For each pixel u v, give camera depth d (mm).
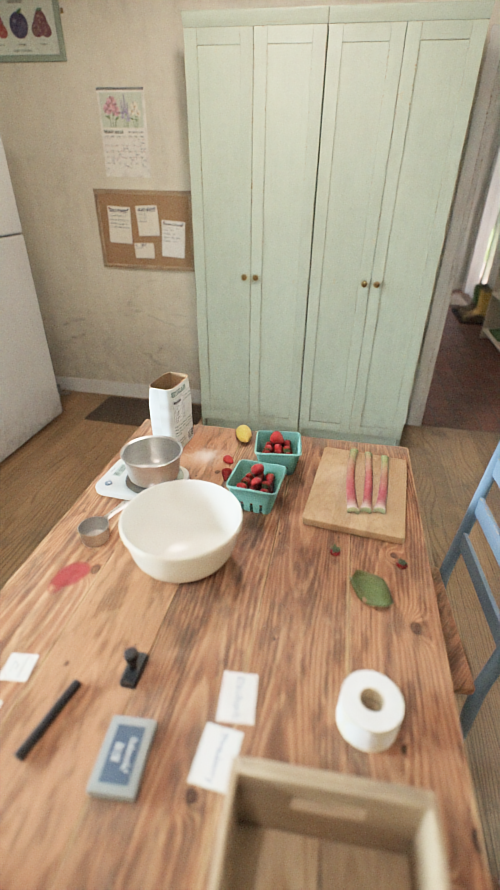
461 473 2690
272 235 2375
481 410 3418
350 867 573
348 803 535
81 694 764
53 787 649
